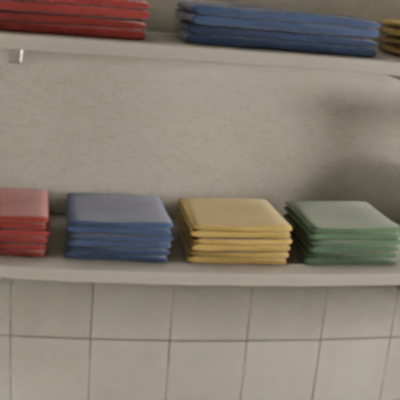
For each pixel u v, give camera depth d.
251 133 1.444
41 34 1.132
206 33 1.195
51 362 1.431
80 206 1.256
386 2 1.459
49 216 1.388
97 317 1.435
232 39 1.201
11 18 1.134
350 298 1.526
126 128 1.401
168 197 1.432
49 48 1.103
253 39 1.206
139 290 1.443
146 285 1.444
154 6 1.381
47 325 1.420
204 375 1.491
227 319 1.483
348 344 1.540
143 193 1.422
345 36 1.258
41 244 1.184
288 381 1.527
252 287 1.483
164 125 1.413
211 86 1.419
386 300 1.541
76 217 1.200
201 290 1.465
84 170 1.397
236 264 1.243
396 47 1.333
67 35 1.151
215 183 1.445
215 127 1.430
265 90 1.438
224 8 1.184
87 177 1.399
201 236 1.223
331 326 1.527
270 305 1.496
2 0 1.125
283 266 1.252
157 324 1.459
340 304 1.523
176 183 1.431
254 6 1.327
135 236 1.206
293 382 1.529
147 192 1.423
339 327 1.530
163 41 1.192
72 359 1.437
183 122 1.418
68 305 1.422
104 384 1.456
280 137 1.456
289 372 1.524
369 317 1.540
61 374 1.437
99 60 1.376
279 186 1.468
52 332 1.423
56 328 1.423
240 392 1.511
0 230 1.165
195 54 1.143
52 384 1.437
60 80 1.368
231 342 1.492
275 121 1.450
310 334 1.520
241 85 1.429
